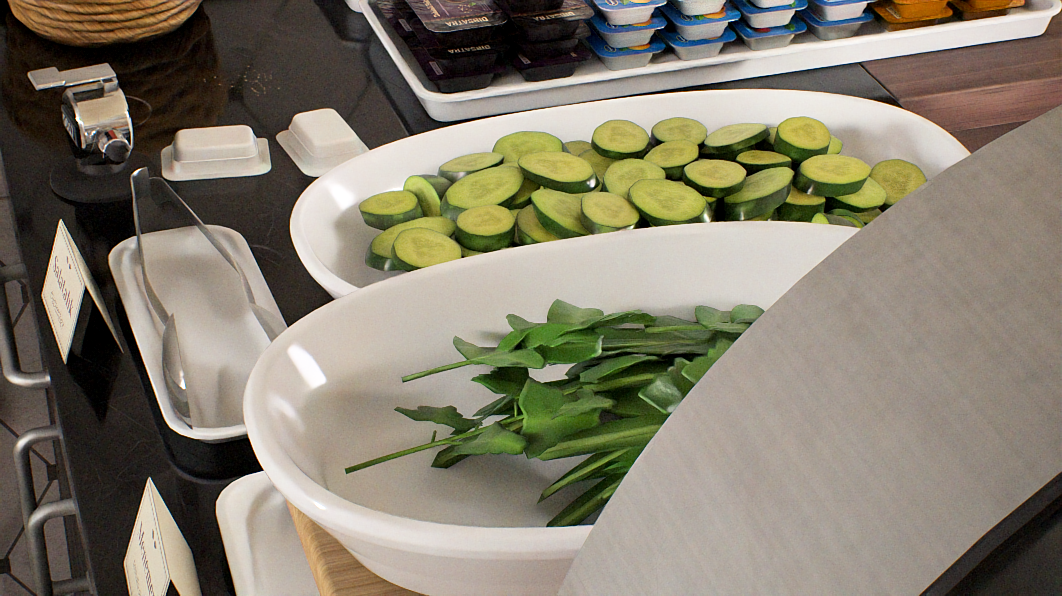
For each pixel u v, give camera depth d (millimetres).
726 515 396
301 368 604
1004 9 1402
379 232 1150
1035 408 358
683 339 634
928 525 357
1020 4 1399
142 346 1044
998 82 1344
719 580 390
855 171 1143
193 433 981
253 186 1218
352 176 1150
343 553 587
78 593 1727
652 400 582
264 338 1064
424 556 534
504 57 1360
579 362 604
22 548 1815
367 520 532
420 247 1078
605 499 568
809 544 375
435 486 602
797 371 400
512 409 622
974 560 345
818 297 408
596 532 429
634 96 1323
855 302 400
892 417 377
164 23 1380
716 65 1326
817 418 389
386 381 628
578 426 578
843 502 374
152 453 992
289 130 1262
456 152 1188
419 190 1136
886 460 372
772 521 385
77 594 1755
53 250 1099
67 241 1075
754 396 405
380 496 598
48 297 1098
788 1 1352
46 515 1280
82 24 1358
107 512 953
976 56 1378
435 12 1302
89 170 1210
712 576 392
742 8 1350
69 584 1417
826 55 1352
